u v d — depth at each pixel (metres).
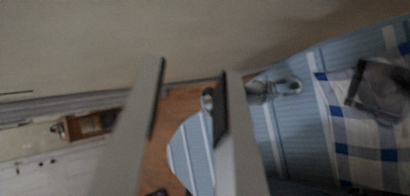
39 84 0.680
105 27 0.351
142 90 0.092
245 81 1.617
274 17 0.457
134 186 0.071
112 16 0.317
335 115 0.308
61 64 0.510
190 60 0.750
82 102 1.996
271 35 0.609
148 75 0.098
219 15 0.389
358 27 0.711
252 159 0.087
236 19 0.426
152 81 0.096
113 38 0.407
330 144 0.319
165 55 0.612
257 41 0.651
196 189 0.595
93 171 4.024
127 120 0.083
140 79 0.095
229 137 0.092
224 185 0.088
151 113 0.089
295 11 0.443
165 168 2.737
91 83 0.847
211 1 0.328
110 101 2.127
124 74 0.787
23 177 3.455
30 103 0.961
